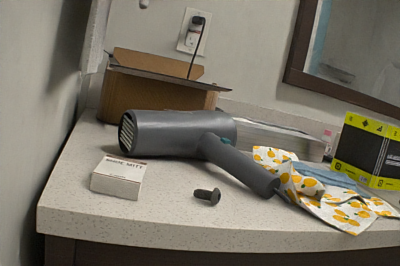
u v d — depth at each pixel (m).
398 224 0.416
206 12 0.772
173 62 0.781
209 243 0.311
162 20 0.757
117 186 0.318
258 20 0.815
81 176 0.347
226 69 0.830
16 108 0.218
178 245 0.303
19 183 0.260
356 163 0.634
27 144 0.275
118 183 0.317
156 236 0.294
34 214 0.352
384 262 0.446
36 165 0.335
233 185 0.445
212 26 0.791
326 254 0.396
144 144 0.440
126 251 0.319
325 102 0.932
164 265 0.334
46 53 0.285
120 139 0.476
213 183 0.434
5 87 0.181
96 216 0.274
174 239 0.300
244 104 0.846
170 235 0.297
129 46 0.754
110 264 0.318
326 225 0.366
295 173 0.522
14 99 0.208
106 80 0.614
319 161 0.742
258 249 0.329
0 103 0.177
